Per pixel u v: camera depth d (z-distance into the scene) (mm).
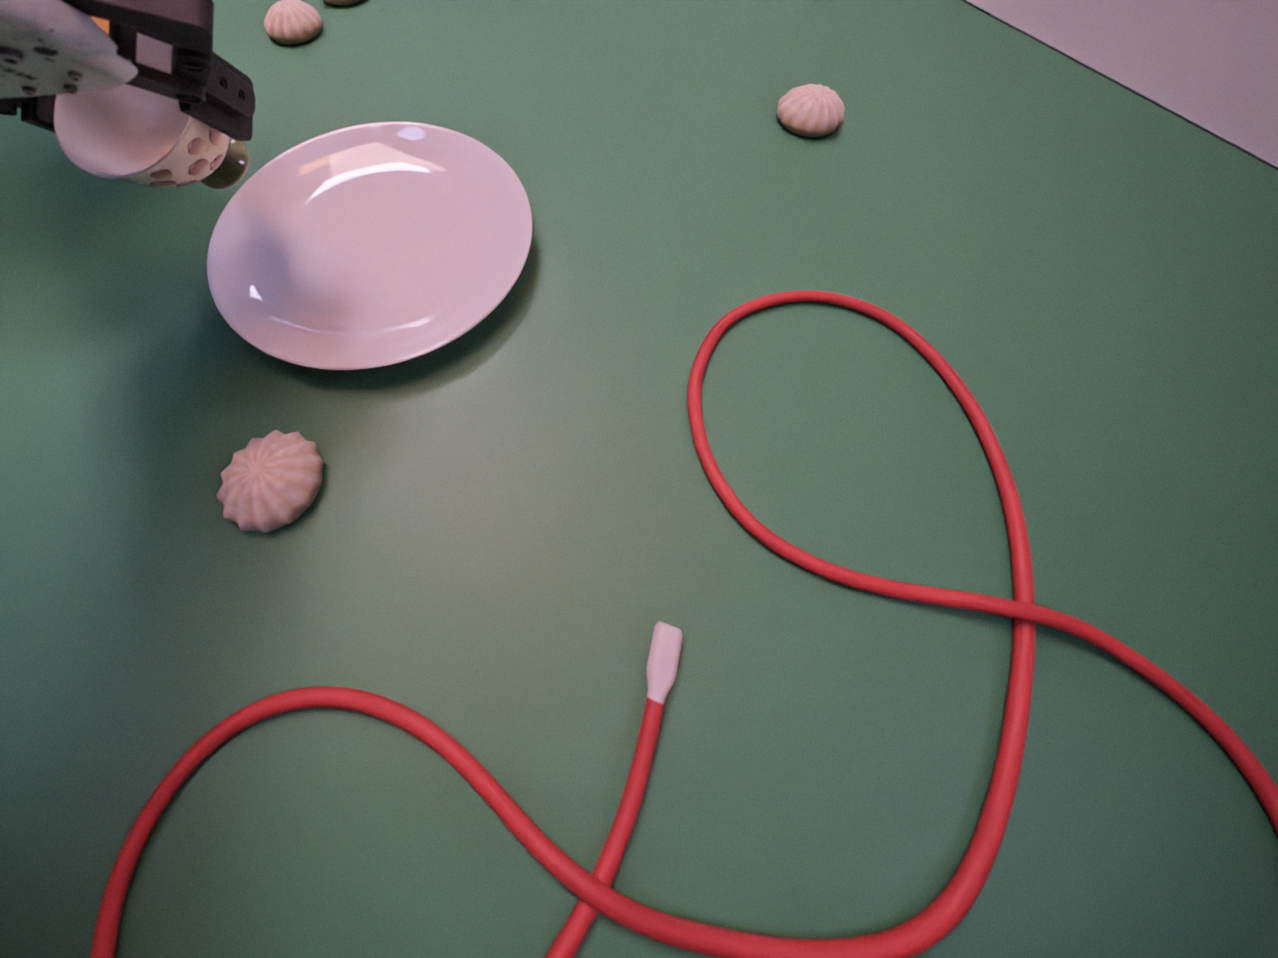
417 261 340
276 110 433
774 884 195
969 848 197
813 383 301
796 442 283
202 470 277
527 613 241
